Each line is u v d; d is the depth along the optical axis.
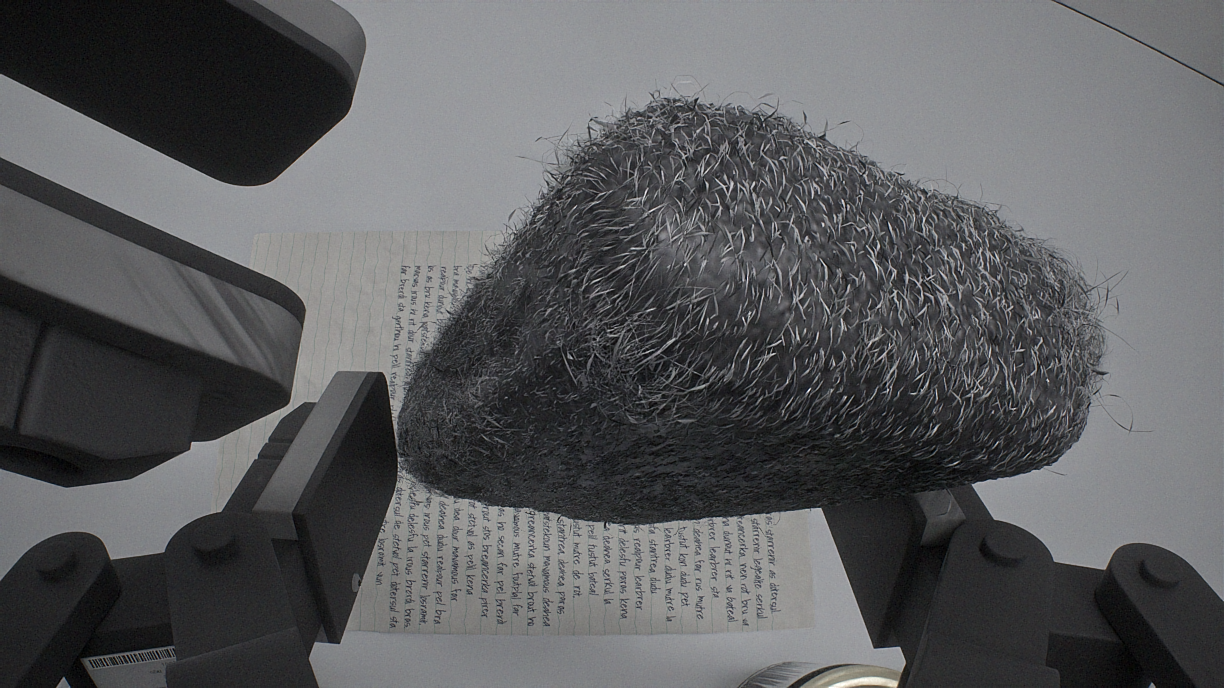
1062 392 0.059
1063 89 0.486
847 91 0.465
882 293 0.052
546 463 0.081
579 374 0.053
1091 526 0.362
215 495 0.343
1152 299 0.421
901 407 0.055
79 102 0.056
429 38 0.463
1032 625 0.065
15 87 0.439
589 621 0.333
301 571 0.082
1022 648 0.062
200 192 0.410
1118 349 0.405
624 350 0.051
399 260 0.399
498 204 0.416
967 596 0.069
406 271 0.396
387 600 0.331
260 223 0.404
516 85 0.450
